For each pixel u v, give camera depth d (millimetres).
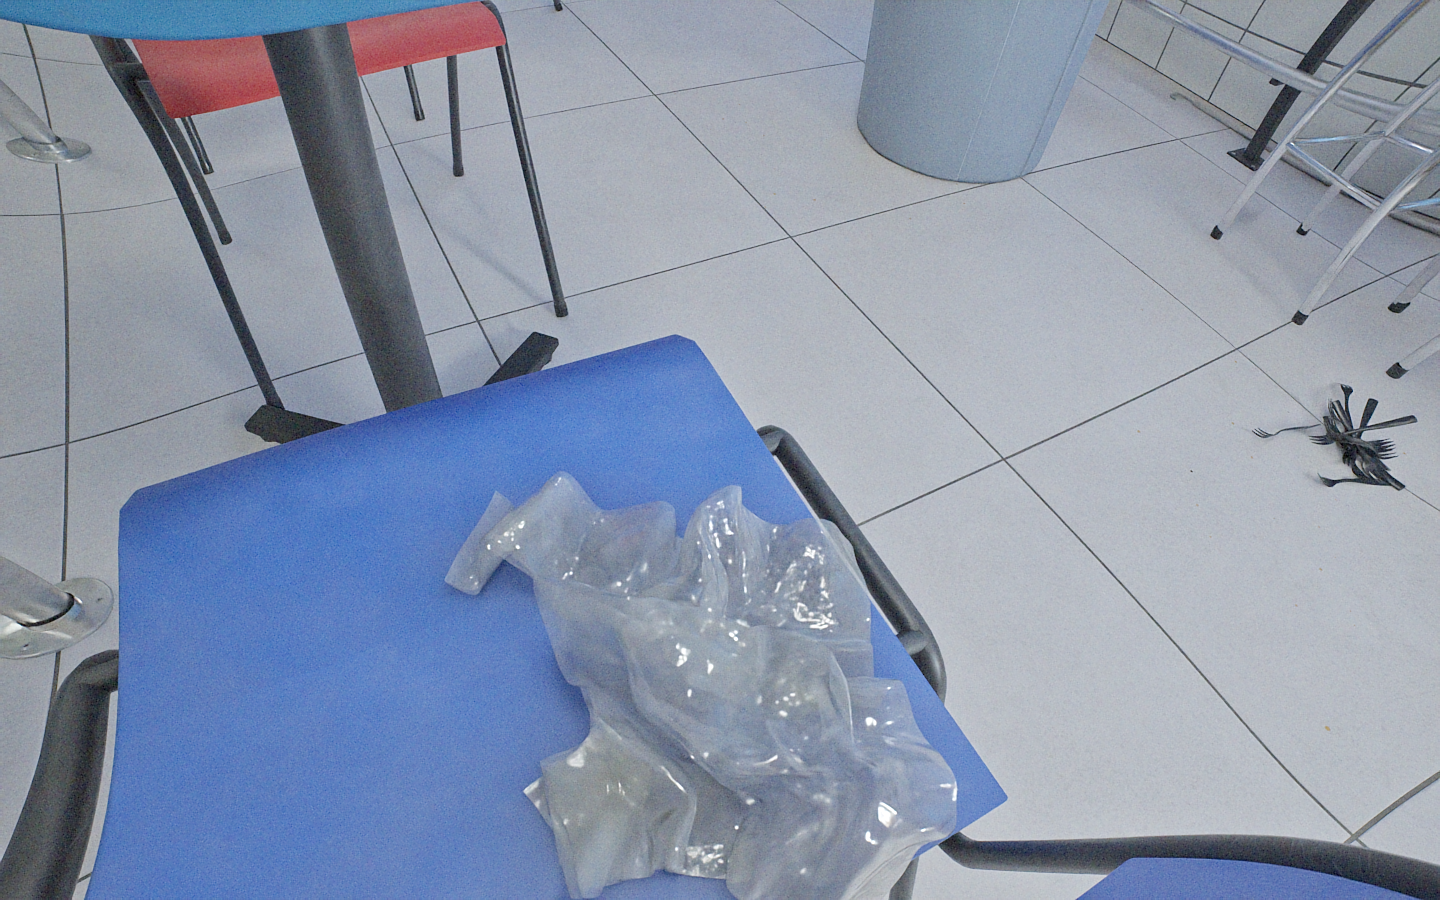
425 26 894
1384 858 179
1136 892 218
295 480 459
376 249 691
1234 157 1873
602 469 487
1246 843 209
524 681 395
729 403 534
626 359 554
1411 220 1728
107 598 855
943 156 1589
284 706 373
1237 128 1978
